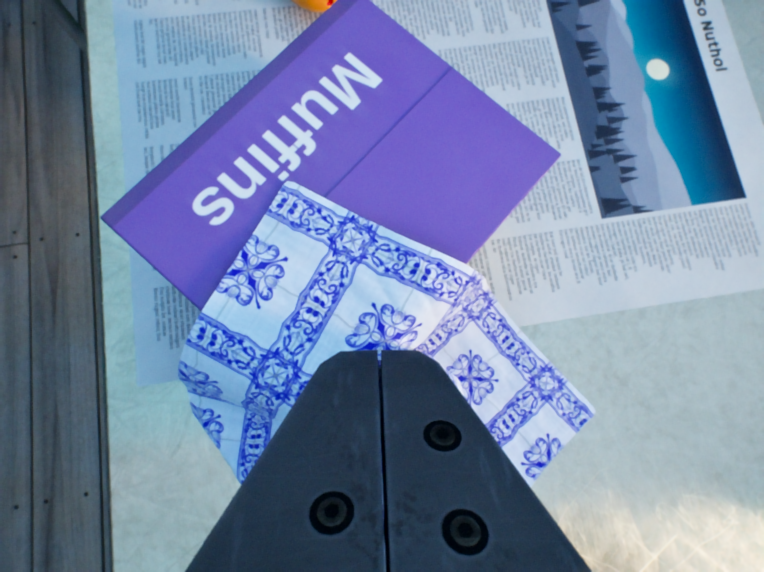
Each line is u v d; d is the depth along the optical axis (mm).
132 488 256
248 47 312
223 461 260
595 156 307
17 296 1120
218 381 196
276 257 194
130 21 312
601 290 289
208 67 308
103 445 1062
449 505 87
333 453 96
